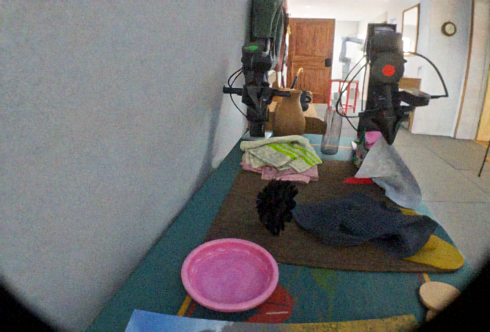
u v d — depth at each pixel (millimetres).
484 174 1667
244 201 490
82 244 297
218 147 913
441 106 2765
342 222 387
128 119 394
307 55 4799
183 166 622
